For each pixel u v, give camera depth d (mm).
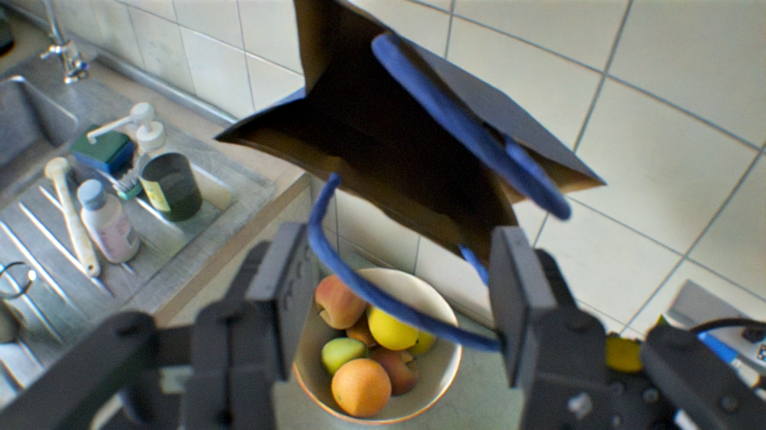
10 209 696
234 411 62
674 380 73
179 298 627
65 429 63
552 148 201
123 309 595
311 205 831
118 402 597
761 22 299
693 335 82
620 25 372
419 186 301
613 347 87
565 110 456
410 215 207
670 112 393
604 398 63
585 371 76
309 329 714
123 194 707
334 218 831
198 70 777
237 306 89
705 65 348
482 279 171
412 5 476
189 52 758
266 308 97
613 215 500
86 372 72
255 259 117
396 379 640
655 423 81
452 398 698
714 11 317
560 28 405
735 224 416
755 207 392
